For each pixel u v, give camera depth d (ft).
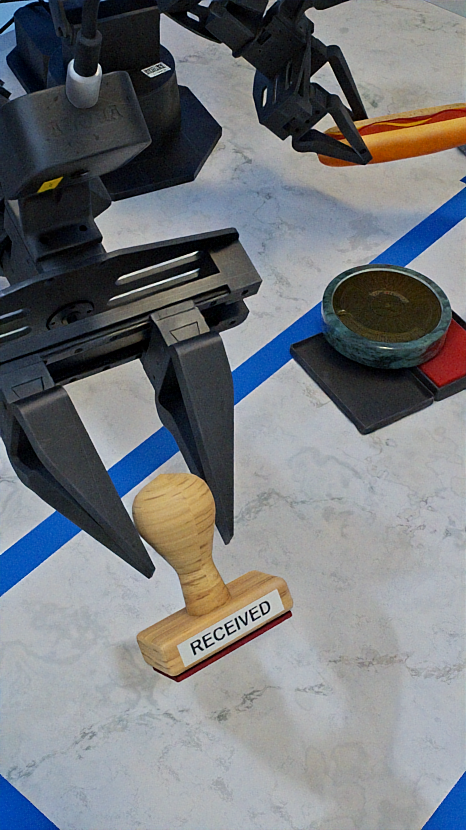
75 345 1.493
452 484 2.948
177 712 2.491
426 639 2.635
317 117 3.165
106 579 2.716
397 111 4.101
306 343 3.260
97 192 1.574
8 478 2.913
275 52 3.166
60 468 1.400
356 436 3.048
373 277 3.292
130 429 3.038
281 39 3.138
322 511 2.875
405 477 2.958
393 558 2.785
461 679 2.568
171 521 1.400
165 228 3.611
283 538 2.814
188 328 1.518
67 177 1.349
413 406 3.088
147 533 1.416
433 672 2.578
